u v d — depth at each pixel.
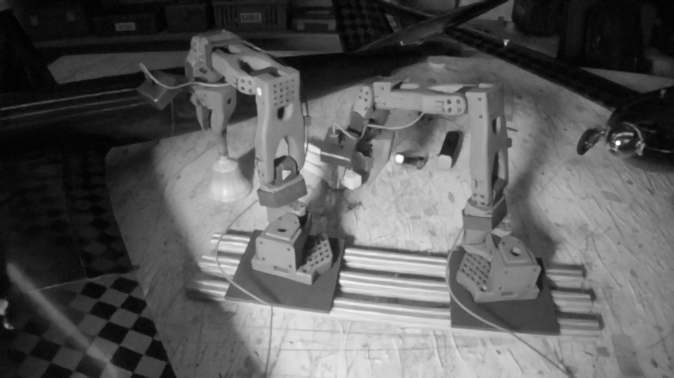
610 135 0.505
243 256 0.635
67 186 0.615
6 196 0.558
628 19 1.815
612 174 0.861
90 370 0.369
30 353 0.365
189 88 0.650
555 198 0.795
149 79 0.591
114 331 0.418
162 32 2.457
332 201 0.786
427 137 0.972
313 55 1.055
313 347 0.545
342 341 0.553
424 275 0.645
